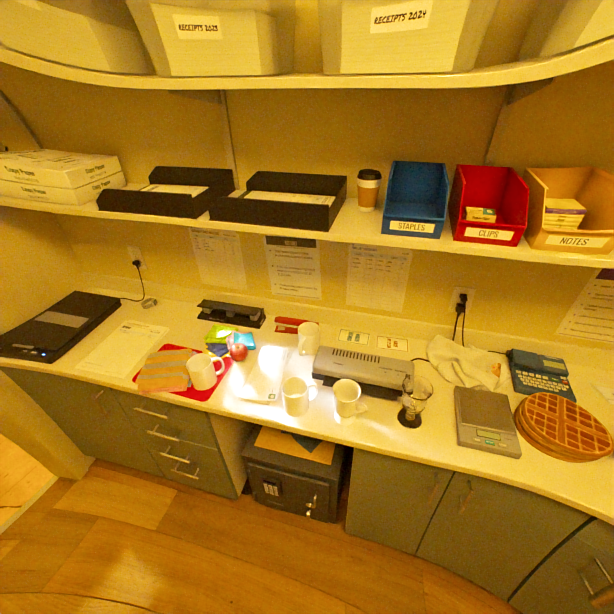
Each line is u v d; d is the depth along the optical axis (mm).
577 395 1056
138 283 1522
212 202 981
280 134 983
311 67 860
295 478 1334
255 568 1435
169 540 1529
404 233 795
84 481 1758
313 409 1036
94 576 1479
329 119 923
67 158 1092
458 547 1217
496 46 752
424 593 1376
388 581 1396
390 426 983
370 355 1120
